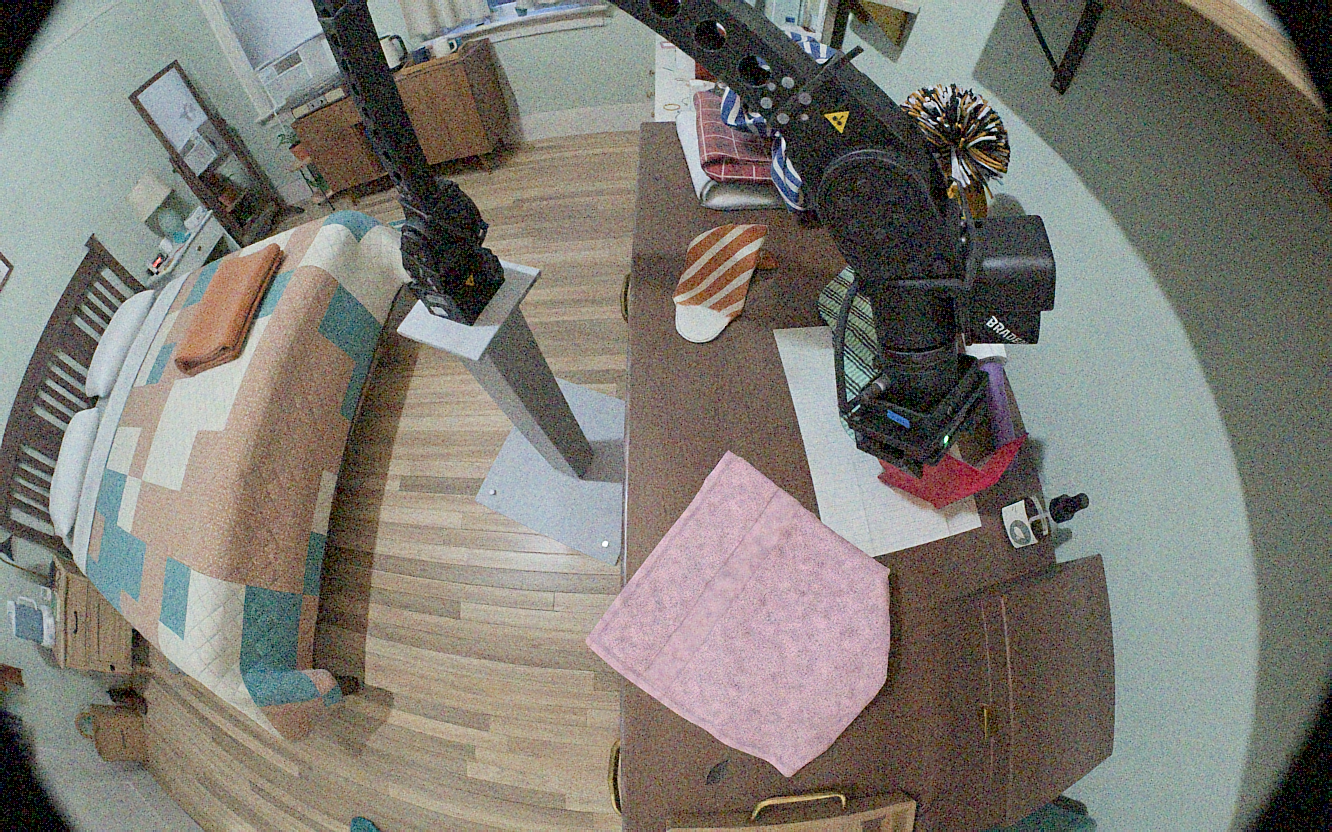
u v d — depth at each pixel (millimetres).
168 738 595
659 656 292
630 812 233
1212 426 136
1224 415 123
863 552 299
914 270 181
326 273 982
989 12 274
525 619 1060
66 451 516
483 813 771
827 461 365
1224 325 118
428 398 1392
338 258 1023
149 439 695
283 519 791
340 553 1130
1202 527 136
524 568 1127
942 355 223
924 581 309
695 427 384
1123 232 215
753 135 519
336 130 1524
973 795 183
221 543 591
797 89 147
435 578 1107
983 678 222
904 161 145
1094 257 261
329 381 1007
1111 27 121
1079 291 291
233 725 755
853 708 235
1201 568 128
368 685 934
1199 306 142
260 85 1330
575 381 1402
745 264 442
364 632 1015
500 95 1854
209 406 736
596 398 1356
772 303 449
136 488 616
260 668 592
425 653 1000
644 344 427
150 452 673
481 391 1397
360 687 928
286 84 1339
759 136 518
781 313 442
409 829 707
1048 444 354
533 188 1939
